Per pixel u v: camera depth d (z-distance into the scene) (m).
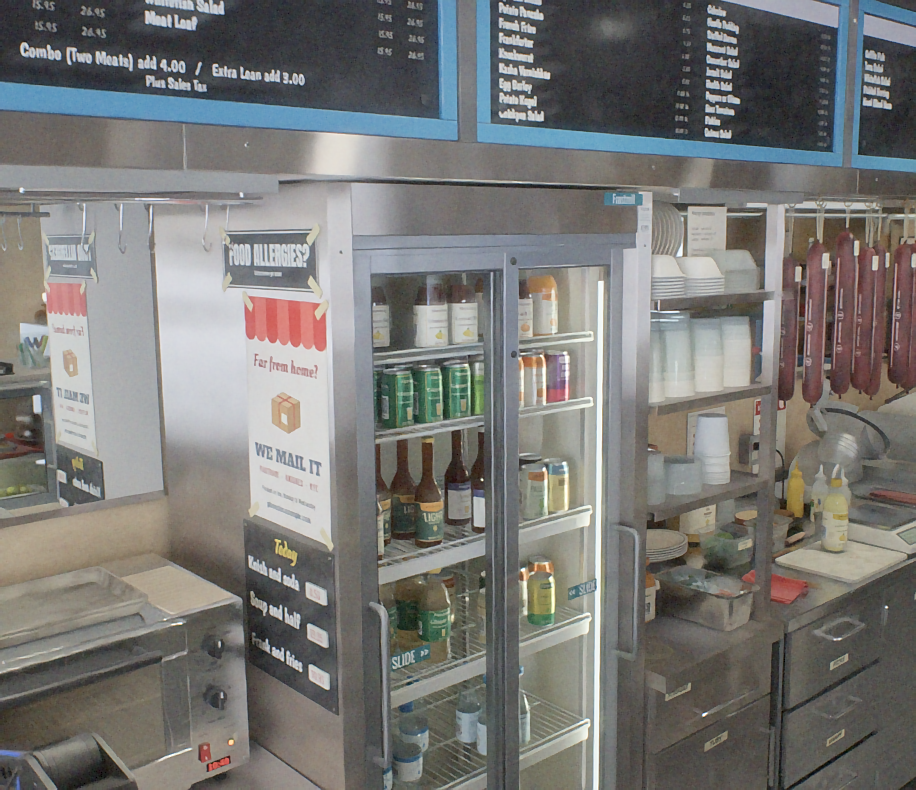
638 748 2.460
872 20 2.651
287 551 1.930
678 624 2.724
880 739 3.198
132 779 1.114
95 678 1.658
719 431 2.620
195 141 1.443
